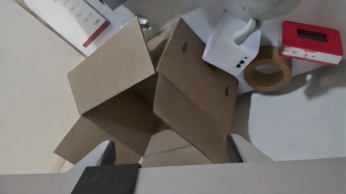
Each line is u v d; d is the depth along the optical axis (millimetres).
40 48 1795
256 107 741
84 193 53
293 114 639
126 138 835
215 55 592
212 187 55
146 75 547
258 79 692
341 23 550
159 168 62
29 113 1620
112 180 57
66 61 1896
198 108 585
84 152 763
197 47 655
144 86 885
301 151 563
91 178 58
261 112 715
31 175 62
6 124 1514
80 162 106
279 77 671
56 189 57
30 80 1685
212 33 643
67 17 742
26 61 1704
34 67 1728
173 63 572
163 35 653
